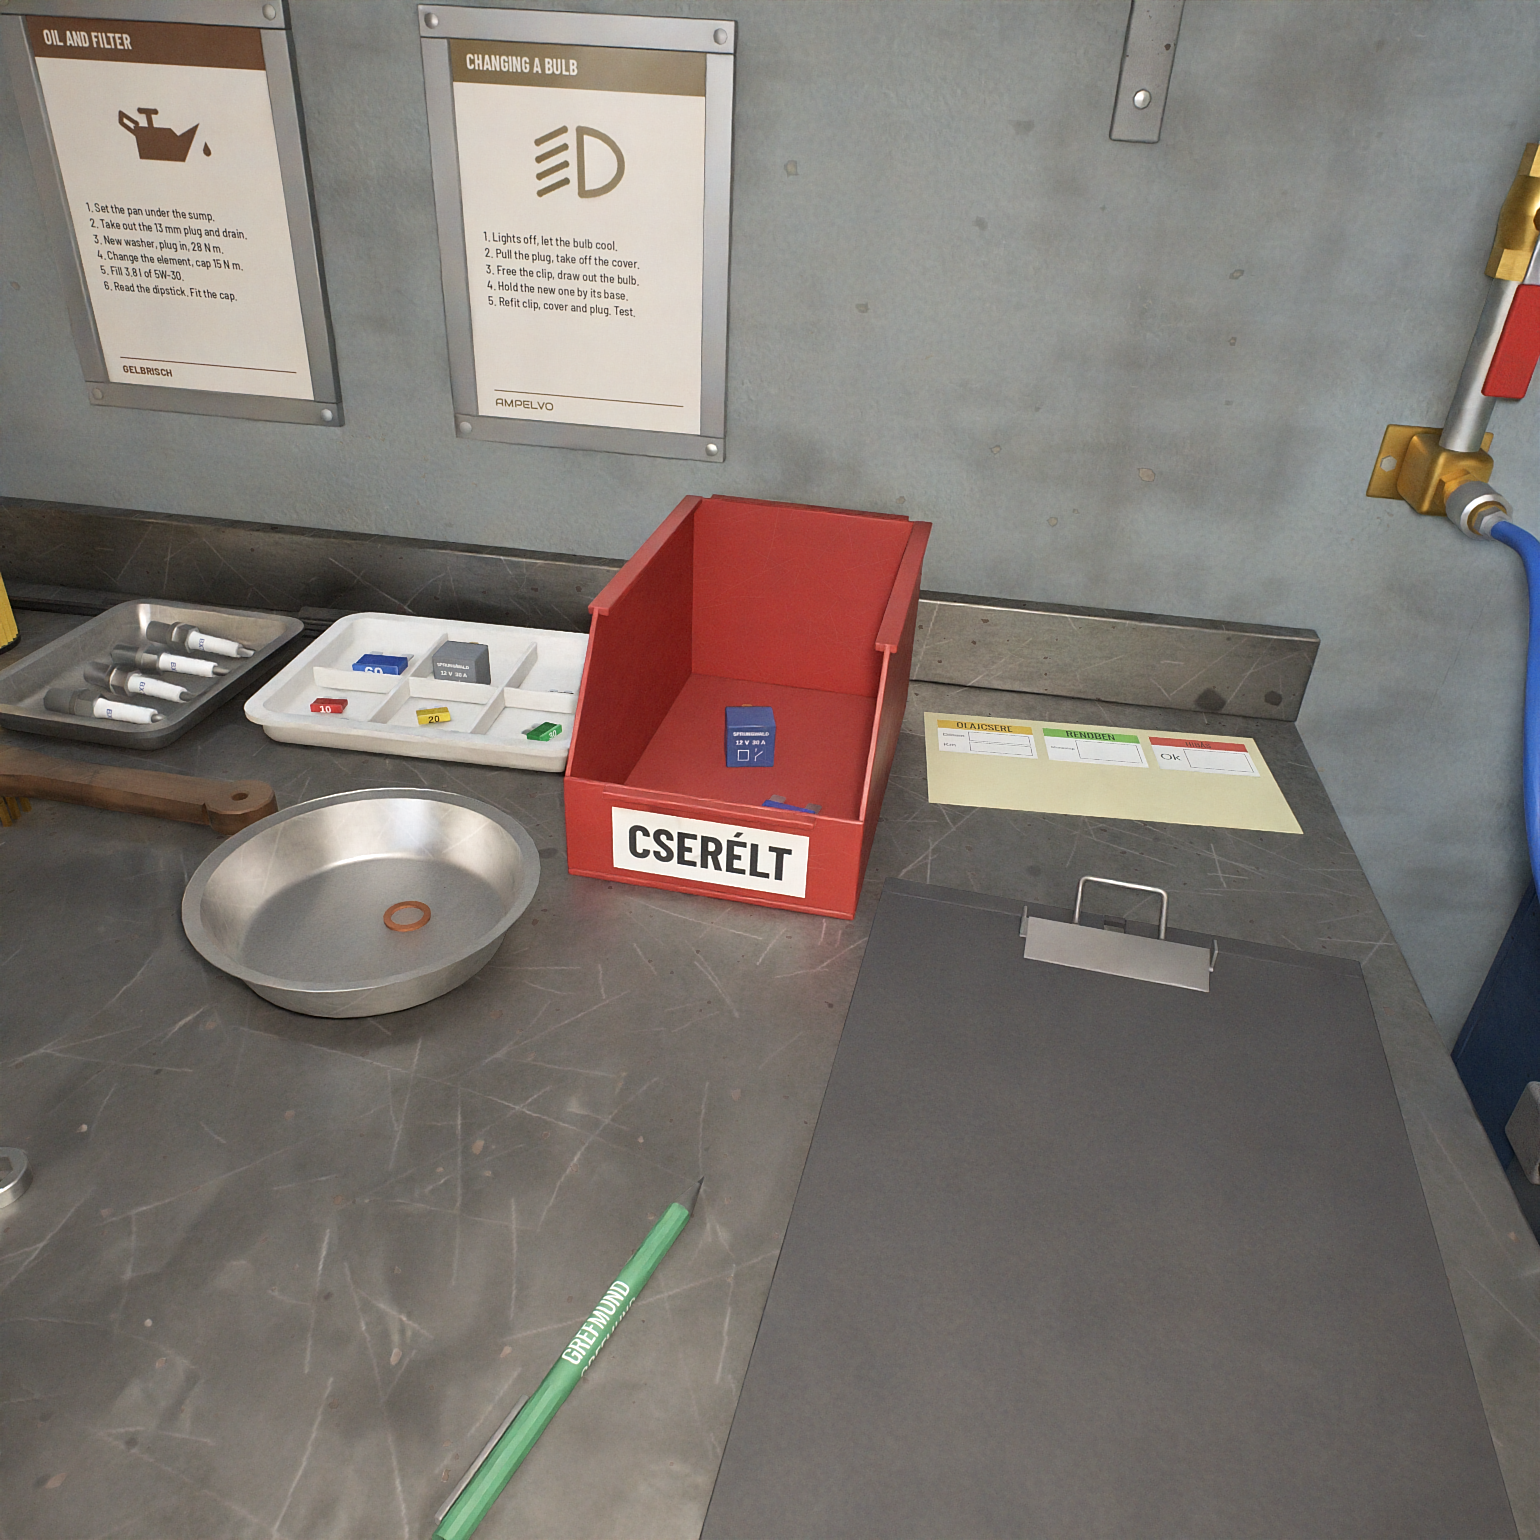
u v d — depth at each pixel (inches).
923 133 26.35
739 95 26.52
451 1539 12.96
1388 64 24.47
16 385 32.66
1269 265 26.62
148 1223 16.56
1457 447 26.29
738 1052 19.93
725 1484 13.80
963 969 21.85
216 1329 15.26
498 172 27.91
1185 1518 13.72
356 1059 19.38
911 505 30.57
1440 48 24.20
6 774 23.40
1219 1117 19.03
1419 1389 15.21
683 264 28.31
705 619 30.70
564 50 26.44
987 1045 20.18
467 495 32.28
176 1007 20.21
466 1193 17.24
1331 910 24.15
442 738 26.64
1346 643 30.67
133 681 28.72
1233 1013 21.17
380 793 23.19
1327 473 28.65
